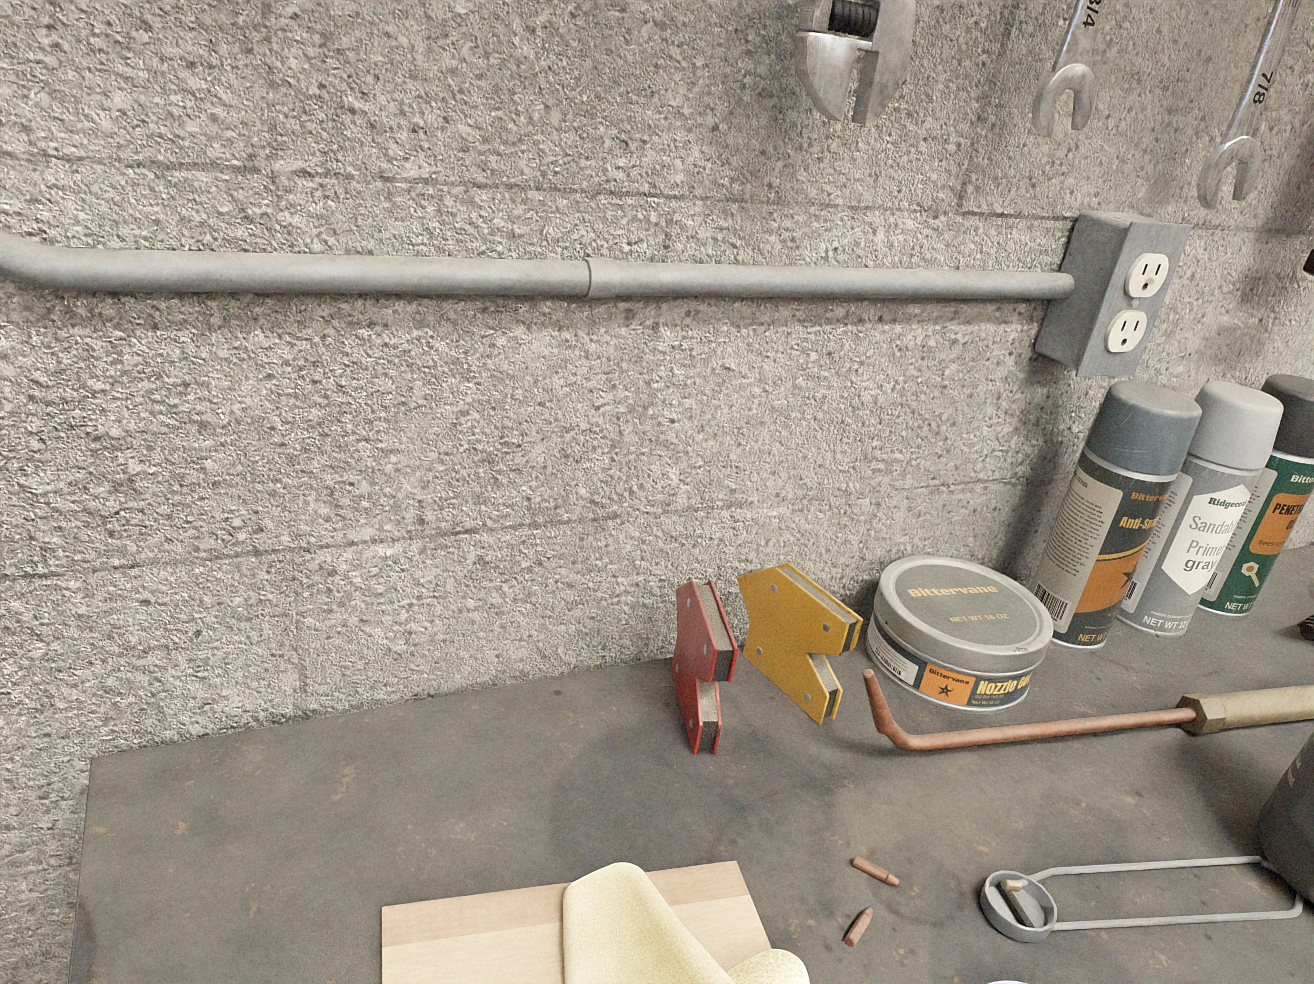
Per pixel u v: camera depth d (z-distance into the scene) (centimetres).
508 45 43.9
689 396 57.7
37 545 45.8
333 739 53.1
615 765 54.3
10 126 37.7
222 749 51.3
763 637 63.2
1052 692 66.5
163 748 50.8
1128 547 67.5
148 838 45.7
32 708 49.8
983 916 48.3
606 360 54.1
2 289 40.2
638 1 45.4
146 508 47.2
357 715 55.1
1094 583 69.1
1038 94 52.0
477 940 42.7
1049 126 52.8
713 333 56.2
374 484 51.7
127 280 40.2
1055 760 60.0
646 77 47.3
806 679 60.2
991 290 61.2
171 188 41.0
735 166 51.7
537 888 45.6
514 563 58.2
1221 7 60.4
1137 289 62.2
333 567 53.1
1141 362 74.1
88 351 42.7
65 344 42.2
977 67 55.1
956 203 59.4
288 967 40.8
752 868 49.0
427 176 45.2
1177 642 74.8
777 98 50.8
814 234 55.8
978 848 52.4
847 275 56.1
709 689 56.1
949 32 53.2
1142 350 65.9
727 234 53.4
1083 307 63.7
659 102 48.2
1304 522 97.6
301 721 54.1
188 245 42.3
